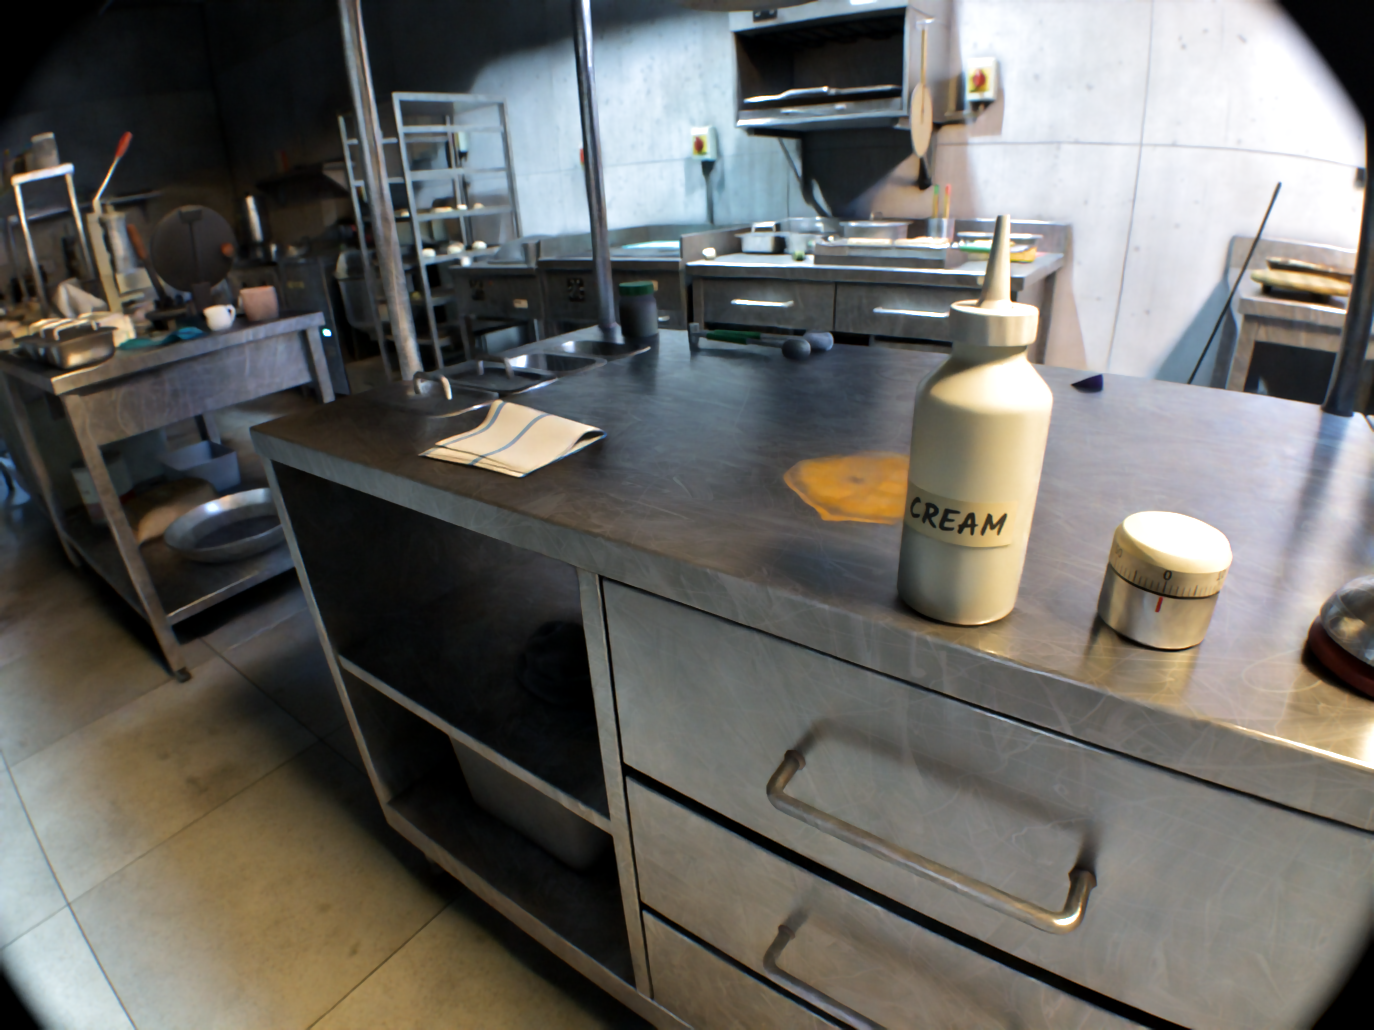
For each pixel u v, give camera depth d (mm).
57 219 4319
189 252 1679
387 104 2770
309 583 954
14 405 2072
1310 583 412
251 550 1965
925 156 2300
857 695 447
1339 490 532
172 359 1578
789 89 2531
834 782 491
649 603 533
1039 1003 457
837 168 2588
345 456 731
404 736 1153
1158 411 730
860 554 482
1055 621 398
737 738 535
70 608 2165
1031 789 397
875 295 2002
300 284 3920
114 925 1119
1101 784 367
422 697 916
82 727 1618
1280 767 300
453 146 3619
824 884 543
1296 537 467
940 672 398
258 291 1768
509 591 1151
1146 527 364
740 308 2281
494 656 991
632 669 580
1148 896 377
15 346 1914
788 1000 649
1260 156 1799
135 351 1565
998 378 343
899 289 1955
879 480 592
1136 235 2100
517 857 1047
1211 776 323
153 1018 967
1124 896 387
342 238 3684
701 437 721
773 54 2394
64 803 1383
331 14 3859
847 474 608
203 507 2172
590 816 743
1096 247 2186
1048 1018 457
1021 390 341
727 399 842
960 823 438
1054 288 2267
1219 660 354
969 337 343
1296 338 1433
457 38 3386
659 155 3007
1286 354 1965
